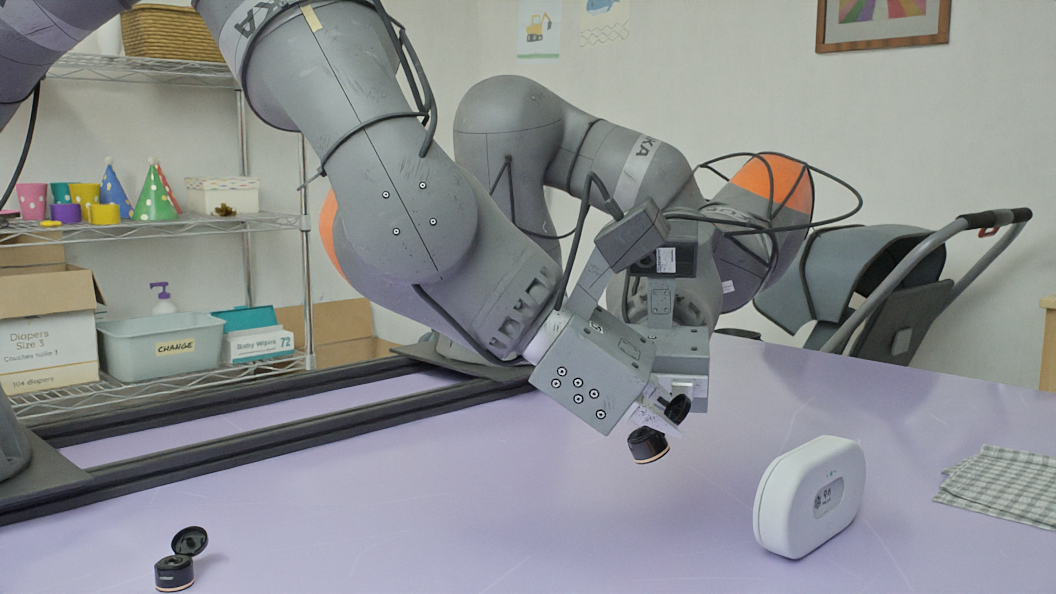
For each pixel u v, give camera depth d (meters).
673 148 1.349
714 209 1.167
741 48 2.533
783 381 1.429
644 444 0.710
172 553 0.813
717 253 1.080
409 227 0.641
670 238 0.824
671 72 2.718
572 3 2.982
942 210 2.175
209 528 0.867
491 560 0.802
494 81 1.361
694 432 1.169
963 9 2.093
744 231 1.013
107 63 2.265
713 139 2.633
